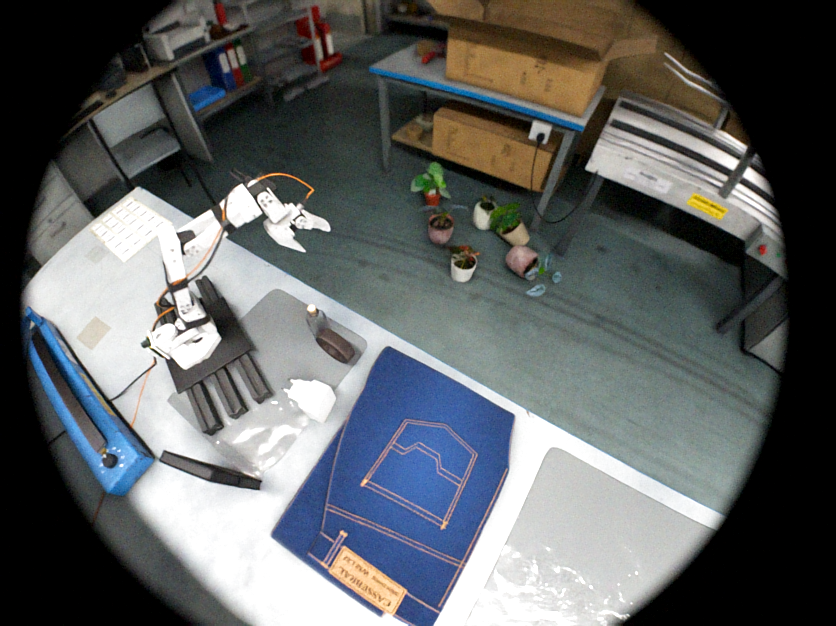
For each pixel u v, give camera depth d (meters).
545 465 0.550
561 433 0.580
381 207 2.101
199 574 0.456
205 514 0.508
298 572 0.466
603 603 0.427
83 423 0.522
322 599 0.446
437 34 4.019
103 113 1.329
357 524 0.478
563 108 1.410
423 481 0.514
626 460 1.264
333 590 0.454
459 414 0.570
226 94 2.465
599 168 1.364
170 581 0.443
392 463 0.531
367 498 0.499
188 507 0.512
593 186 1.462
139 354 0.670
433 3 1.383
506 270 1.811
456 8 1.459
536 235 1.951
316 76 3.272
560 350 1.544
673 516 0.490
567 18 1.455
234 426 0.590
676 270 1.809
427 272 1.808
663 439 1.301
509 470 0.548
